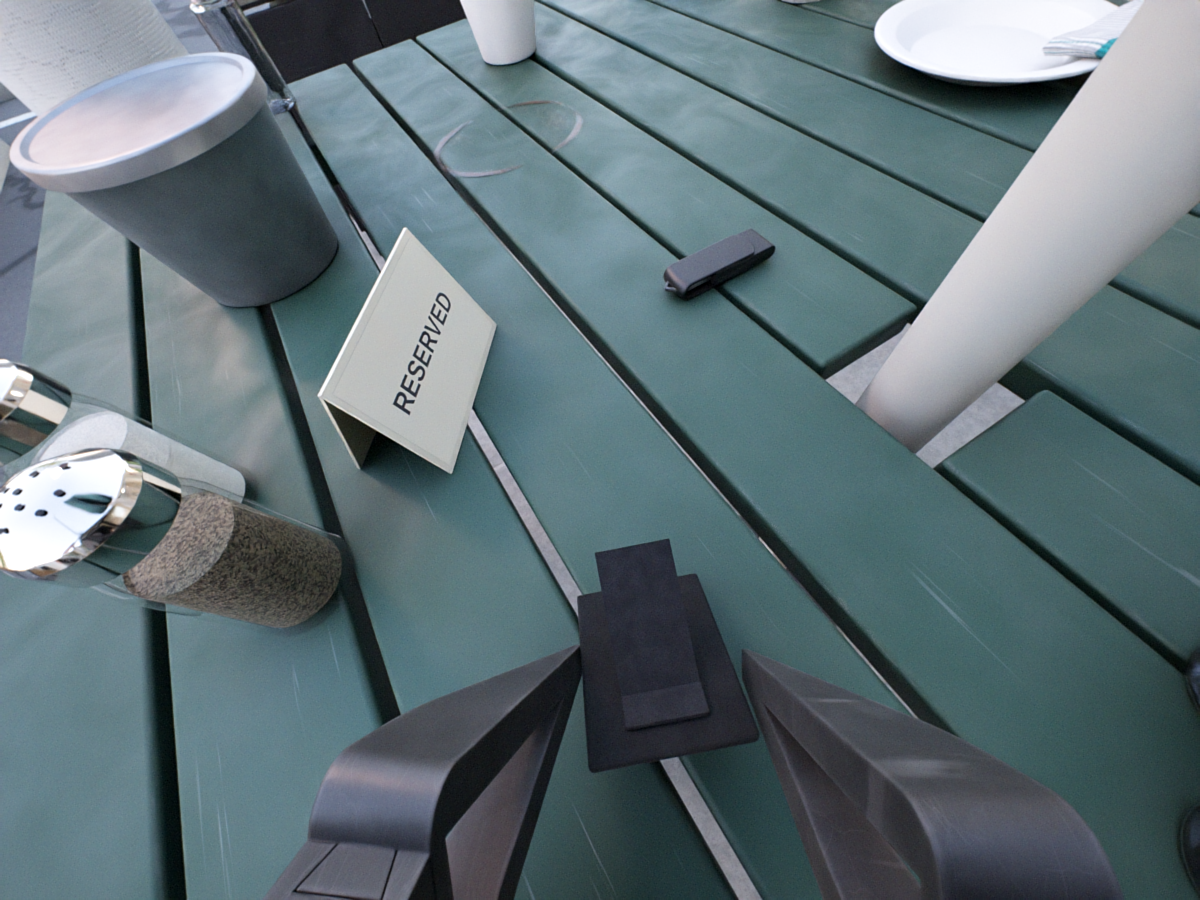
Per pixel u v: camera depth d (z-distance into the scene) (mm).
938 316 153
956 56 302
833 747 74
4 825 141
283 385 227
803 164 265
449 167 312
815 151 270
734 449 177
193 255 220
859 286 212
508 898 83
